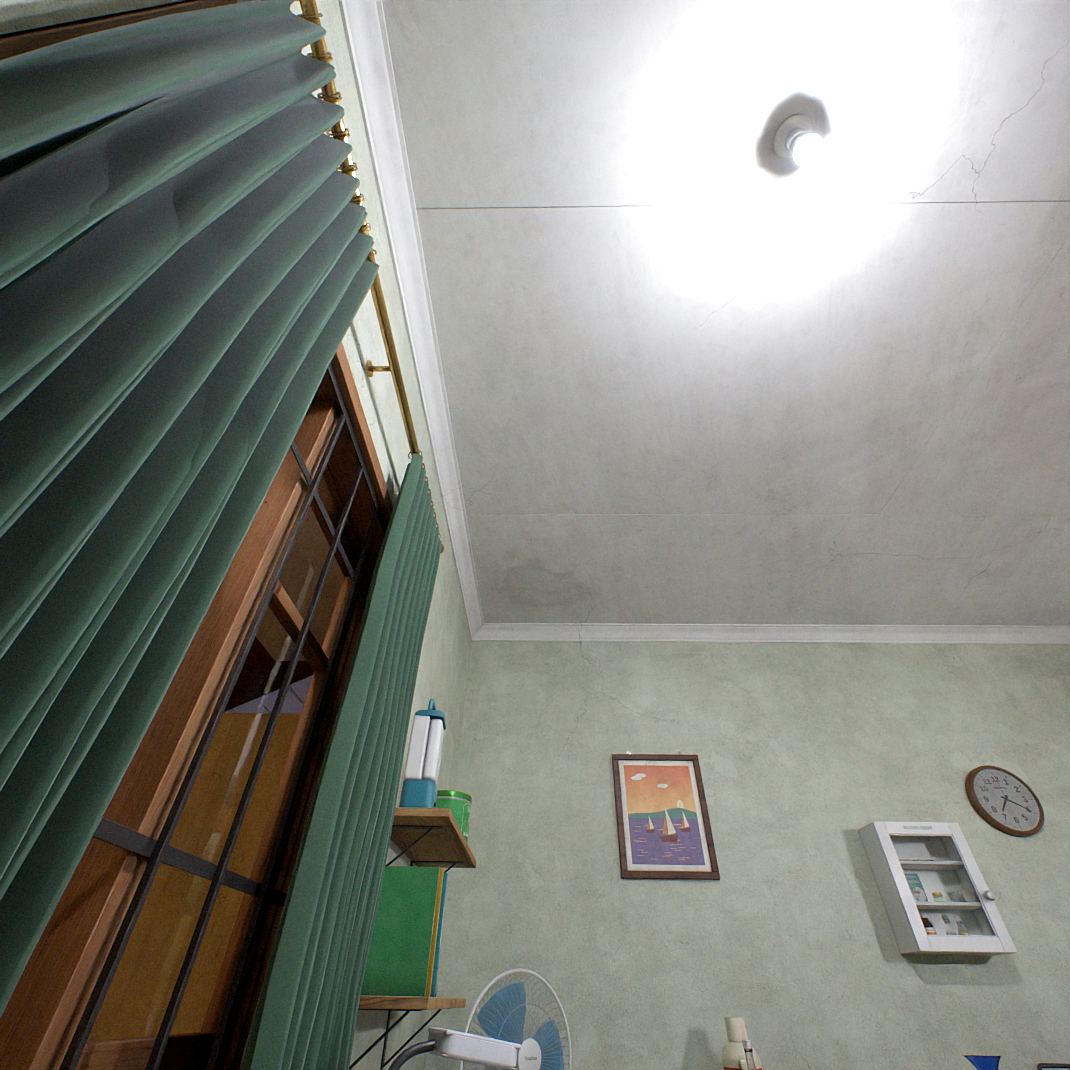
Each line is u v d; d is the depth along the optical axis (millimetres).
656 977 2066
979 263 1546
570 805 2478
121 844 566
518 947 2134
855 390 1870
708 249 1528
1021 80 1241
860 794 2490
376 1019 1365
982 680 2856
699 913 2199
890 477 2174
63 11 478
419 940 1180
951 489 2218
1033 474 2149
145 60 489
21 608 345
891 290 1608
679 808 2455
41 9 458
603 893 2249
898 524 2383
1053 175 1381
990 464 2113
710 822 2422
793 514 2346
